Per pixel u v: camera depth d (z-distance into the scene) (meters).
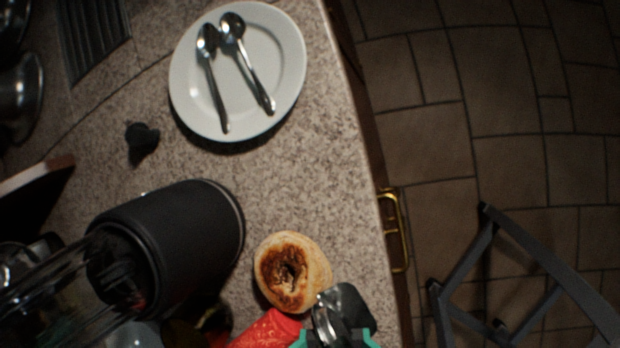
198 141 0.313
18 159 0.361
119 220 0.214
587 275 1.048
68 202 0.393
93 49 0.266
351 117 0.271
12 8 0.163
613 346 0.312
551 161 0.871
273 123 0.273
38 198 0.393
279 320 0.374
